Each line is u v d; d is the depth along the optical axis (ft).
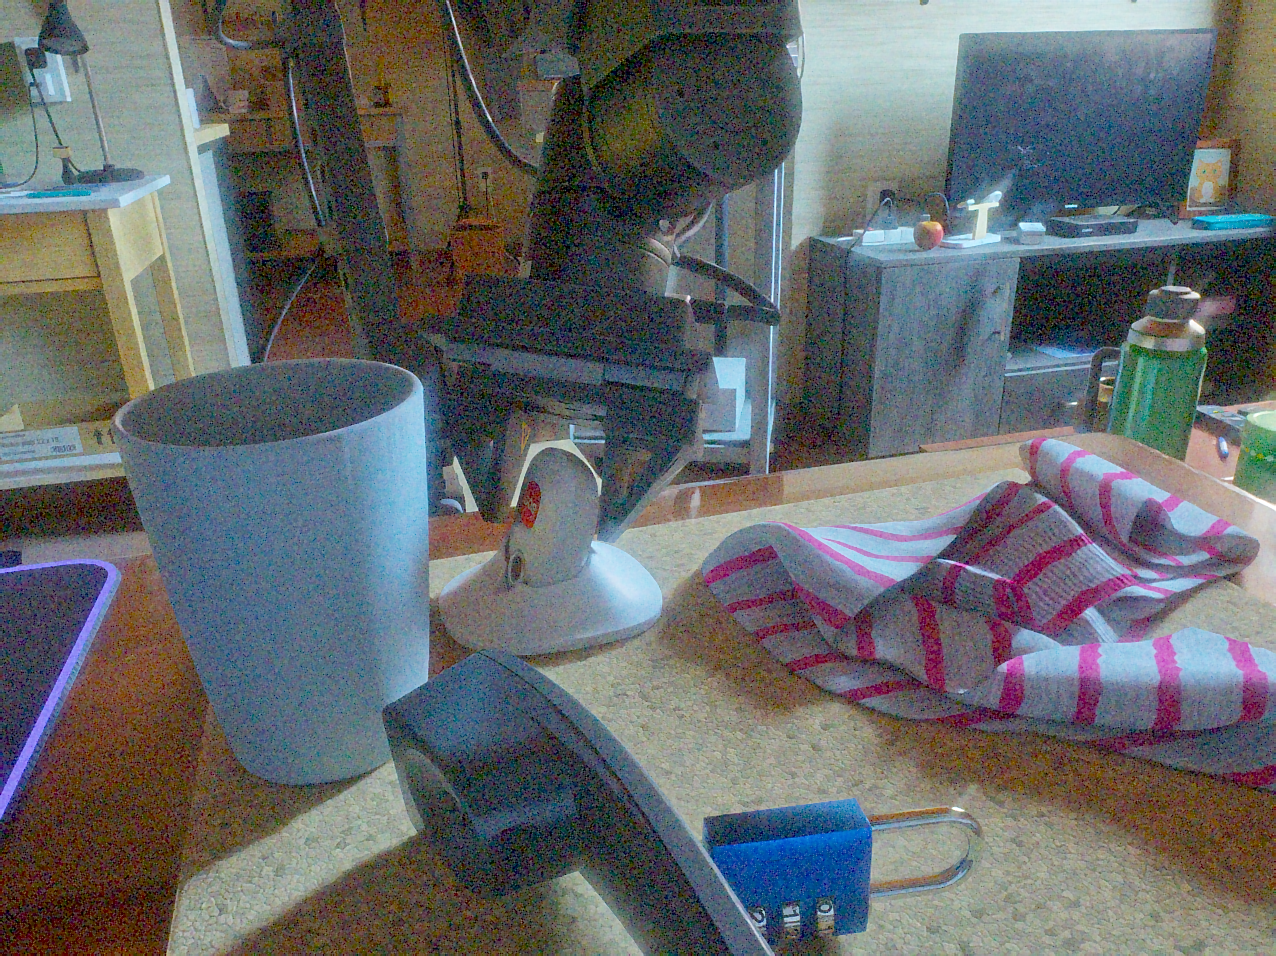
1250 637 1.111
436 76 16.863
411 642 0.910
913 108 8.237
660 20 0.924
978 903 0.768
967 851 0.742
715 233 7.934
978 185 8.044
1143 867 0.797
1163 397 3.549
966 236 7.867
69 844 0.874
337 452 0.771
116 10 6.619
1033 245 7.662
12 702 1.058
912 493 1.514
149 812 0.910
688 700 1.027
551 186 1.160
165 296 7.187
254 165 16.647
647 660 1.100
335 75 2.311
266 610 0.804
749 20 0.969
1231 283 8.823
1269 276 8.436
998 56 7.672
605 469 1.124
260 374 0.962
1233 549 1.300
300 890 0.799
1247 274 8.648
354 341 2.443
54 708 1.047
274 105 14.946
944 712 0.984
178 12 15.544
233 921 0.771
